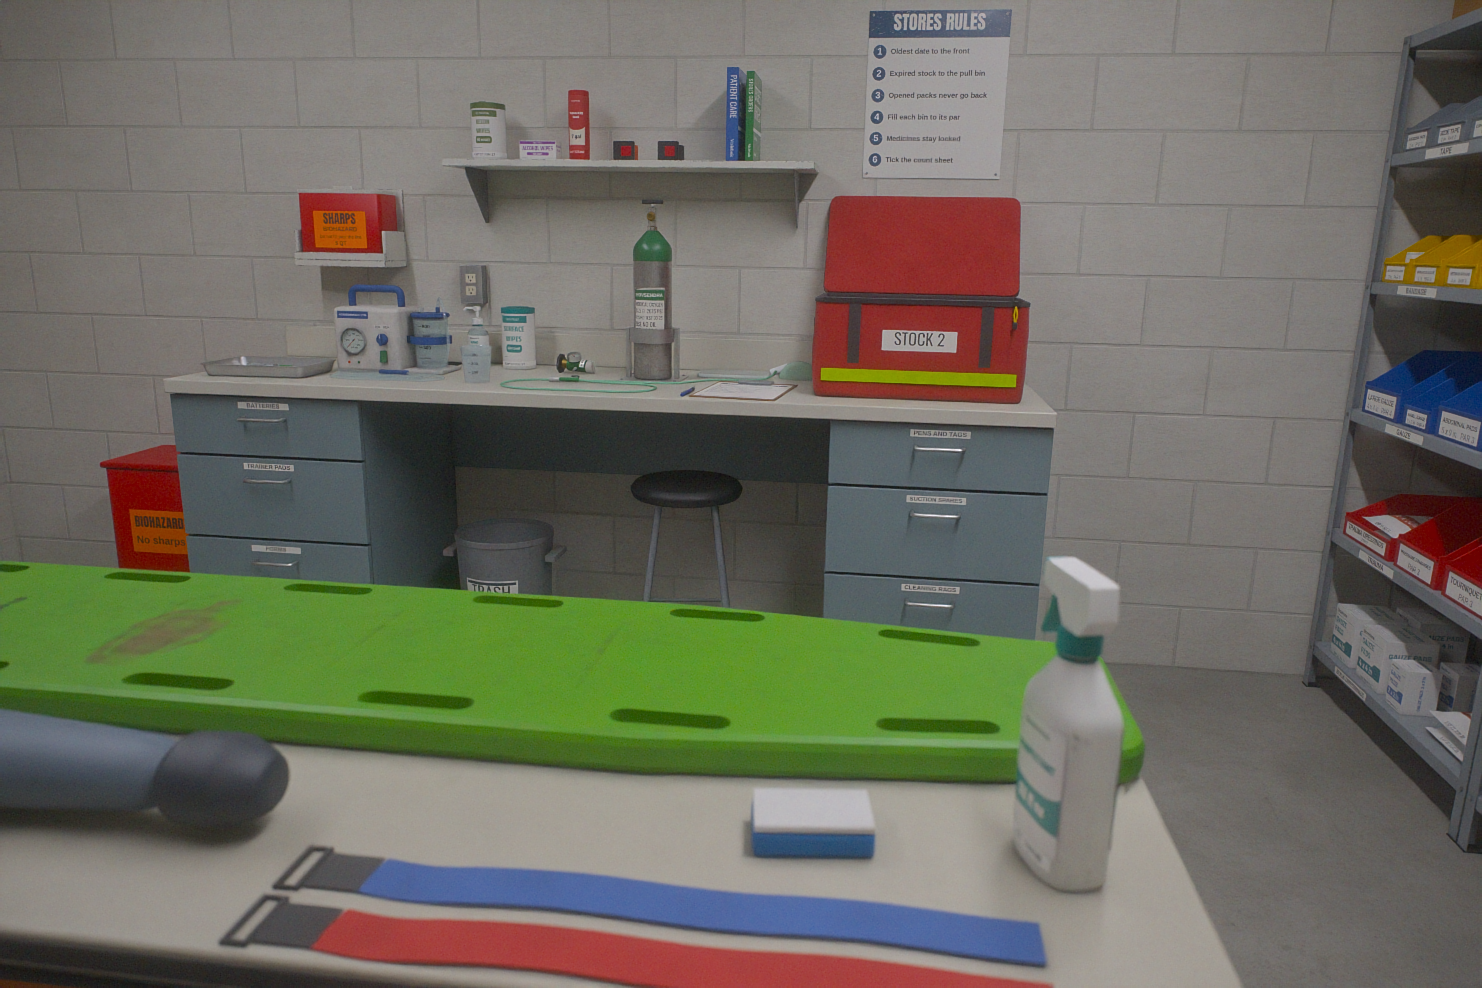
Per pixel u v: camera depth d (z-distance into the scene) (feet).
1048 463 8.552
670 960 2.575
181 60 10.825
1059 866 2.881
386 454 9.839
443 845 3.073
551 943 2.629
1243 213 9.781
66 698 3.732
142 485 10.821
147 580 5.021
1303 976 6.269
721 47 10.071
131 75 10.935
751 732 3.496
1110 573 10.746
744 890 2.886
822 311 8.861
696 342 10.709
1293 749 9.137
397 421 10.030
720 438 10.918
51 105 11.132
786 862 3.020
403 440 10.177
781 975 2.529
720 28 10.032
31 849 3.015
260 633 4.284
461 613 4.555
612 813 3.261
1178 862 3.056
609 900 2.804
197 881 2.881
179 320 11.507
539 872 2.923
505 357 10.537
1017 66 9.752
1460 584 7.945
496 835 3.129
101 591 4.749
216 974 2.607
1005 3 9.642
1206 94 9.589
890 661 4.116
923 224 9.944
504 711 3.618
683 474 10.154
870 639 4.342
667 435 10.989
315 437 9.394
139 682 3.889
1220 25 9.443
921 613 9.000
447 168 10.708
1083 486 10.576
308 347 11.303
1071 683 2.833
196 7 10.675
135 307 11.543
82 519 12.264
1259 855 7.520
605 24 10.168
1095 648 2.830
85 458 12.069
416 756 3.597
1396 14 9.234
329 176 10.897
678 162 9.734
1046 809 2.891
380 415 9.681
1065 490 10.611
